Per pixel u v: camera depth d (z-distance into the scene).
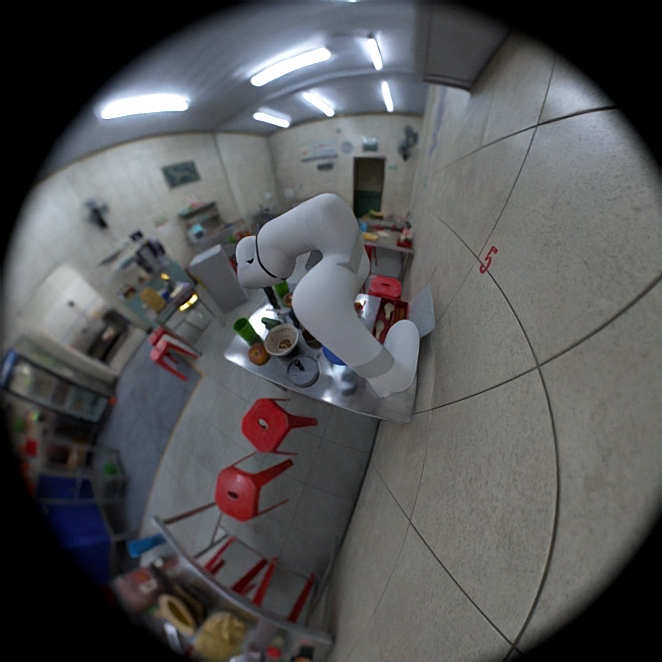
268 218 3.369
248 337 0.574
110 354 1.234
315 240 0.175
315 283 0.154
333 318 0.160
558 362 0.074
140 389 0.992
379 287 1.145
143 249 0.801
